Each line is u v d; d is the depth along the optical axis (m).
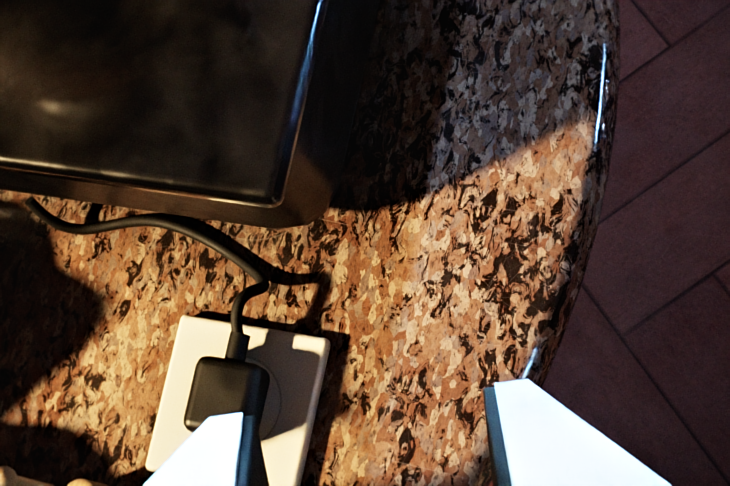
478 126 0.754
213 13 0.600
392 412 0.726
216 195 0.580
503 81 0.758
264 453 0.727
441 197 0.749
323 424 0.733
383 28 0.783
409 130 0.764
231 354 0.724
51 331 0.786
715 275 1.604
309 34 0.587
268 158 0.576
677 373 1.586
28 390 0.780
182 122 0.590
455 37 0.771
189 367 0.749
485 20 0.769
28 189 0.753
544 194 0.736
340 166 0.721
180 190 0.585
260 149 0.578
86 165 0.596
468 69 0.764
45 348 0.784
